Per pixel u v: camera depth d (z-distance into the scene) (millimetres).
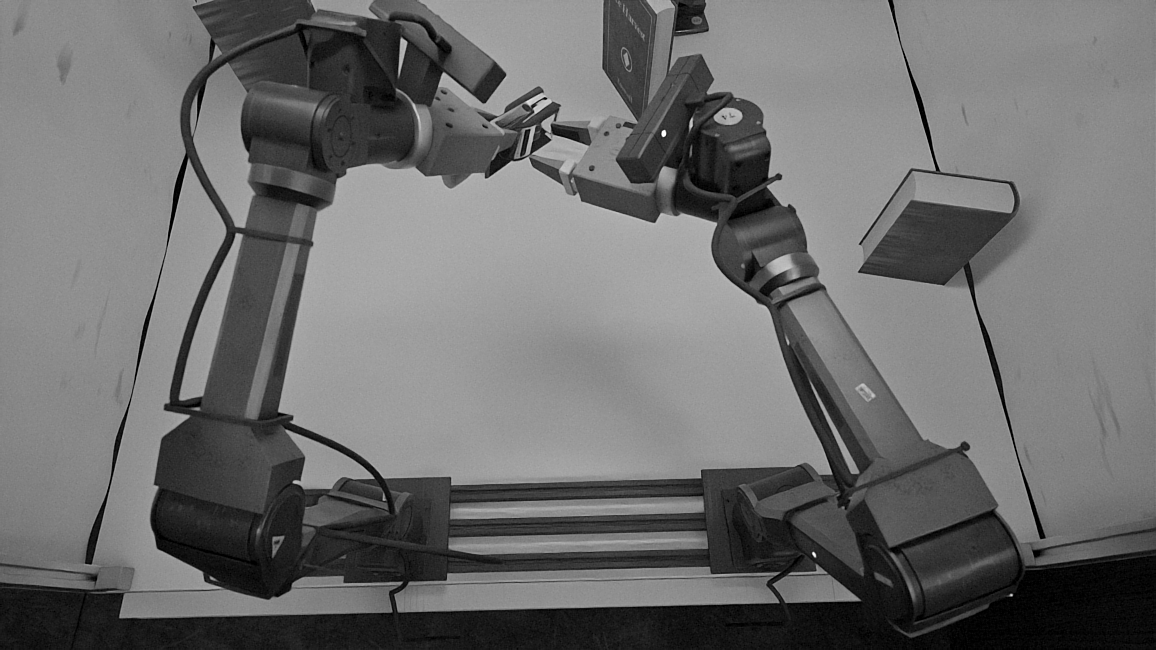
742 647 1564
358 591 876
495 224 1081
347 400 974
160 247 1069
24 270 813
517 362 989
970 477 463
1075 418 804
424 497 887
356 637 1599
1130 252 722
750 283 570
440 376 984
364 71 505
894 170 1096
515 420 955
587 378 975
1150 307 697
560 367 983
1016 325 918
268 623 1617
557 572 874
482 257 1059
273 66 1093
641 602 860
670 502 904
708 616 1592
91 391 912
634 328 1003
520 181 1112
